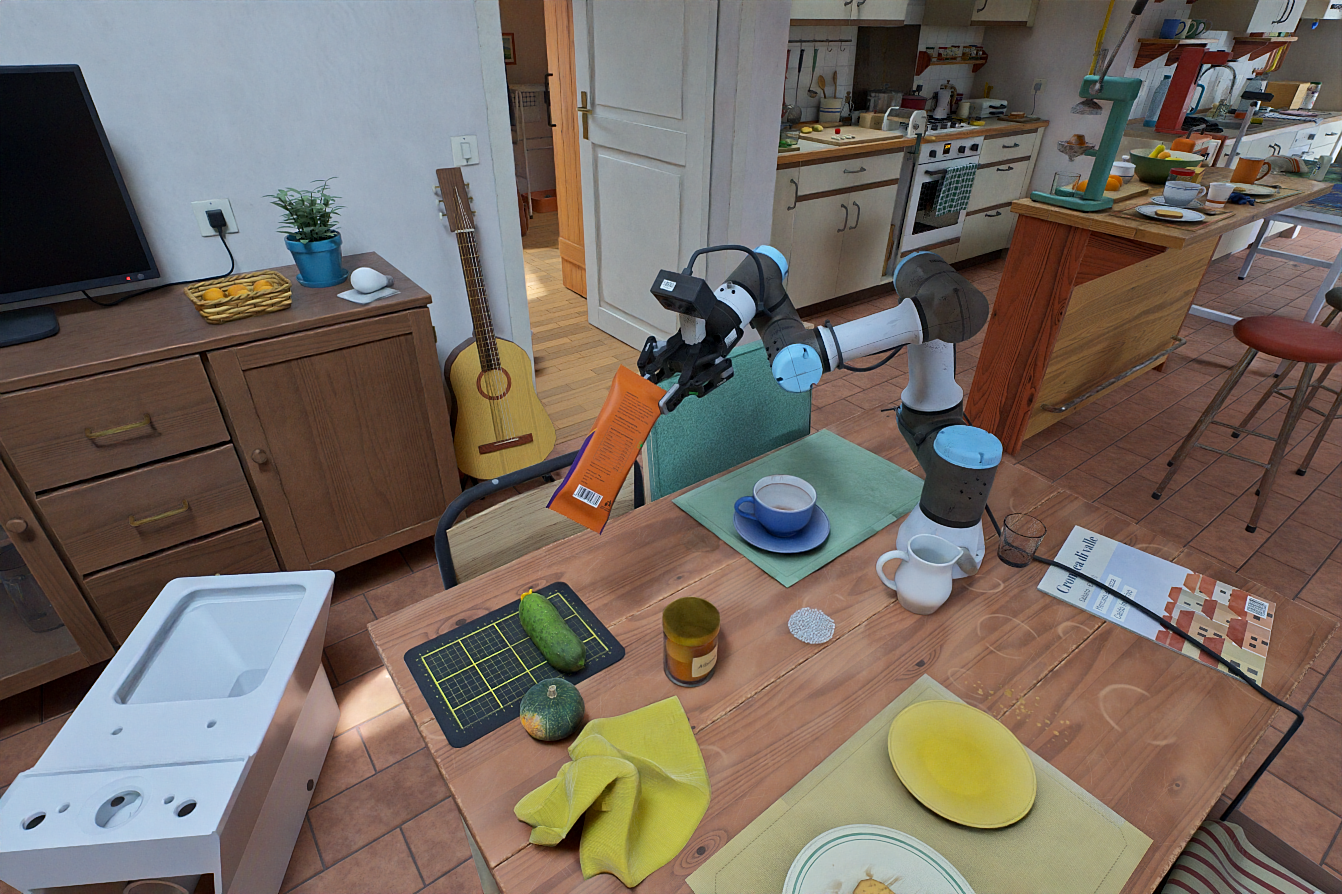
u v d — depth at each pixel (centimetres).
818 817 72.9
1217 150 298.1
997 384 270.2
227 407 154.4
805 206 347.1
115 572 155.4
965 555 100.9
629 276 337.3
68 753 117.6
